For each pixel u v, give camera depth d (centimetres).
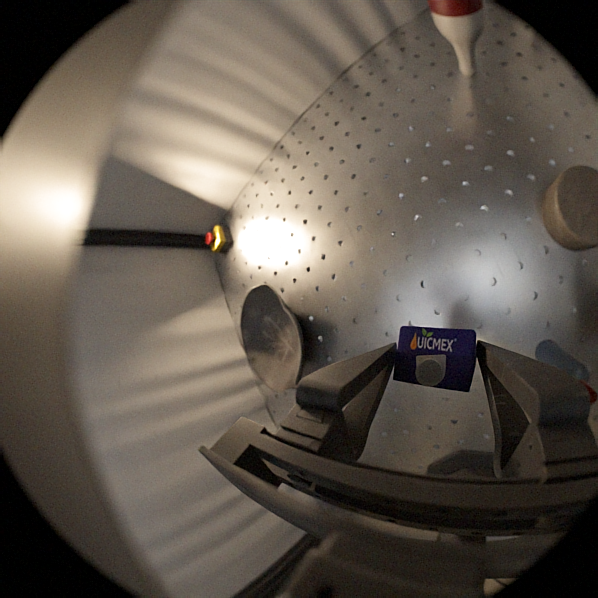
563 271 17.9
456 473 26.9
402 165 32.2
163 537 23.3
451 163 26.8
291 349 51.9
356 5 18.6
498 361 7.0
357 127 36.4
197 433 45.0
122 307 45.8
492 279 26.3
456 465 27.6
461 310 28.9
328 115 40.2
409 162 32.3
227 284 71.6
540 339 20.7
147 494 27.8
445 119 25.5
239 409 56.7
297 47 26.9
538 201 19.1
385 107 31.8
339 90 37.3
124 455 29.6
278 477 7.4
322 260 45.3
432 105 26.2
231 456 6.2
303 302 49.6
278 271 54.2
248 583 24.9
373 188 36.3
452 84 22.6
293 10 18.6
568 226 13.8
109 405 33.0
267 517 42.1
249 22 18.8
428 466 31.6
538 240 20.1
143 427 36.4
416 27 21.7
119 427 32.2
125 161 33.6
